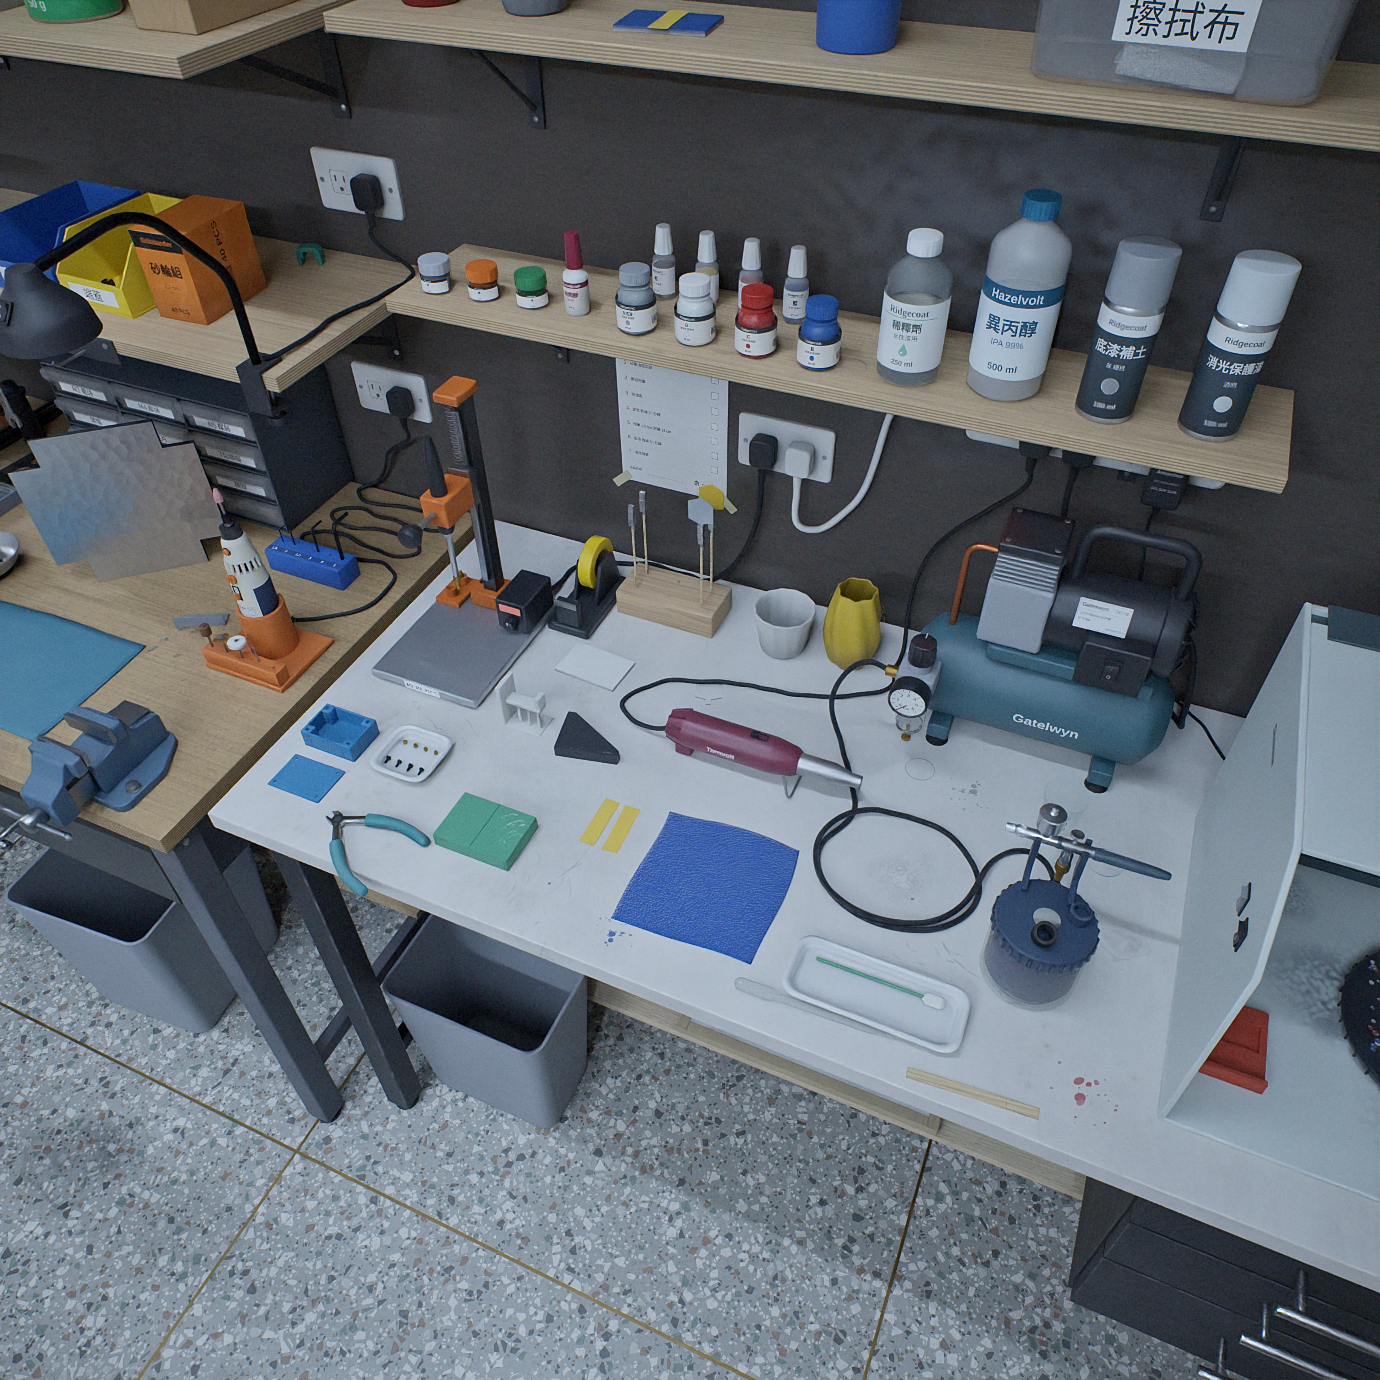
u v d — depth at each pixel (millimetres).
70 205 1344
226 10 983
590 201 1175
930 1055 957
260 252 1361
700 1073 1741
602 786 1187
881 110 994
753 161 1074
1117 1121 912
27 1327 1487
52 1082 1742
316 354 1171
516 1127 1681
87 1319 1493
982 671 1151
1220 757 1208
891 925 1047
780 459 1287
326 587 1446
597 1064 1754
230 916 1304
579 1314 1491
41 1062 1767
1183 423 949
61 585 1455
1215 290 978
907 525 1282
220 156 1342
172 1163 1647
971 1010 988
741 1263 1536
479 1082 1636
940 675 1167
